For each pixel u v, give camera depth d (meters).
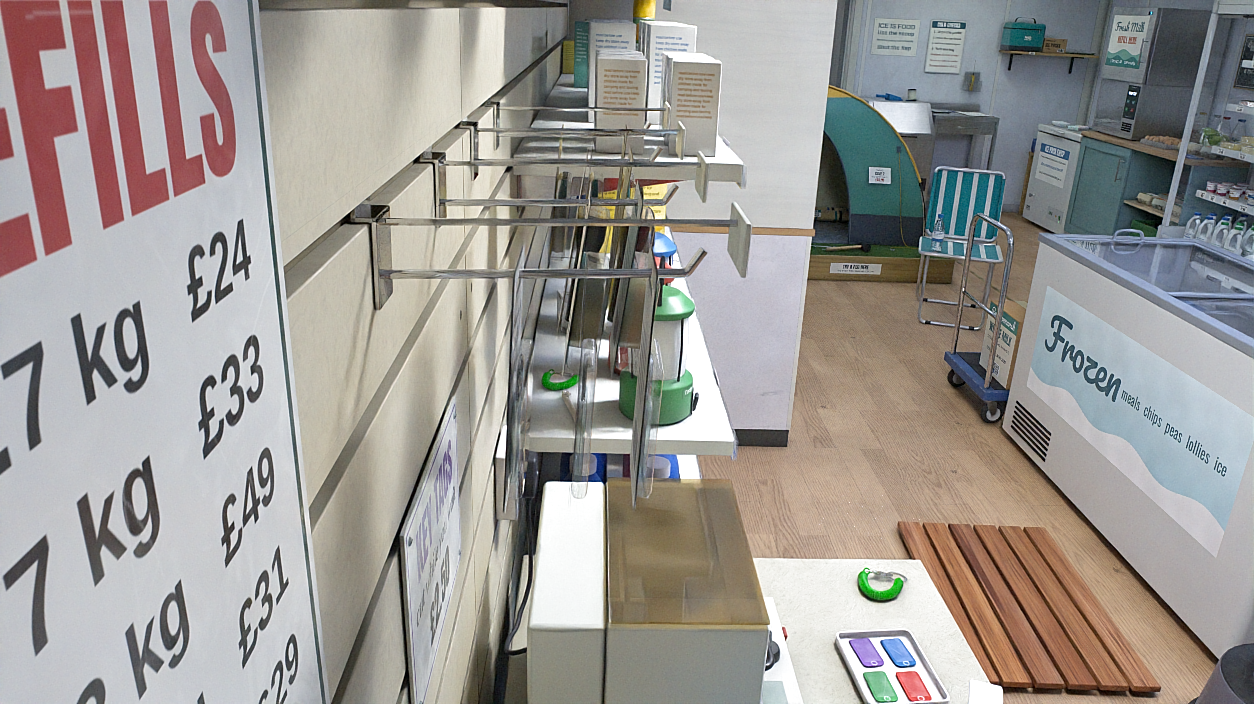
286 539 0.315
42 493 0.172
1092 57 7.574
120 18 0.195
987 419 3.863
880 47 7.705
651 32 1.441
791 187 3.218
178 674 0.232
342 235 0.414
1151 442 2.725
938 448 3.635
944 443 3.680
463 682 0.818
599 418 1.346
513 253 1.224
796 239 3.288
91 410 0.189
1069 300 3.230
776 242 3.289
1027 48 7.536
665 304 1.276
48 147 0.171
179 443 0.230
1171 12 6.039
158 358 0.218
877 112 6.048
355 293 0.416
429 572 0.605
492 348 0.996
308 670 0.343
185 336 0.233
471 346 0.838
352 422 0.416
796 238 3.286
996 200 5.234
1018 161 8.099
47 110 0.170
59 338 0.176
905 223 6.124
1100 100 6.767
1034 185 7.689
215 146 0.248
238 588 0.272
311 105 0.344
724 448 1.298
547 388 1.437
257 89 0.277
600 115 1.166
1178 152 5.892
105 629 0.195
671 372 1.313
